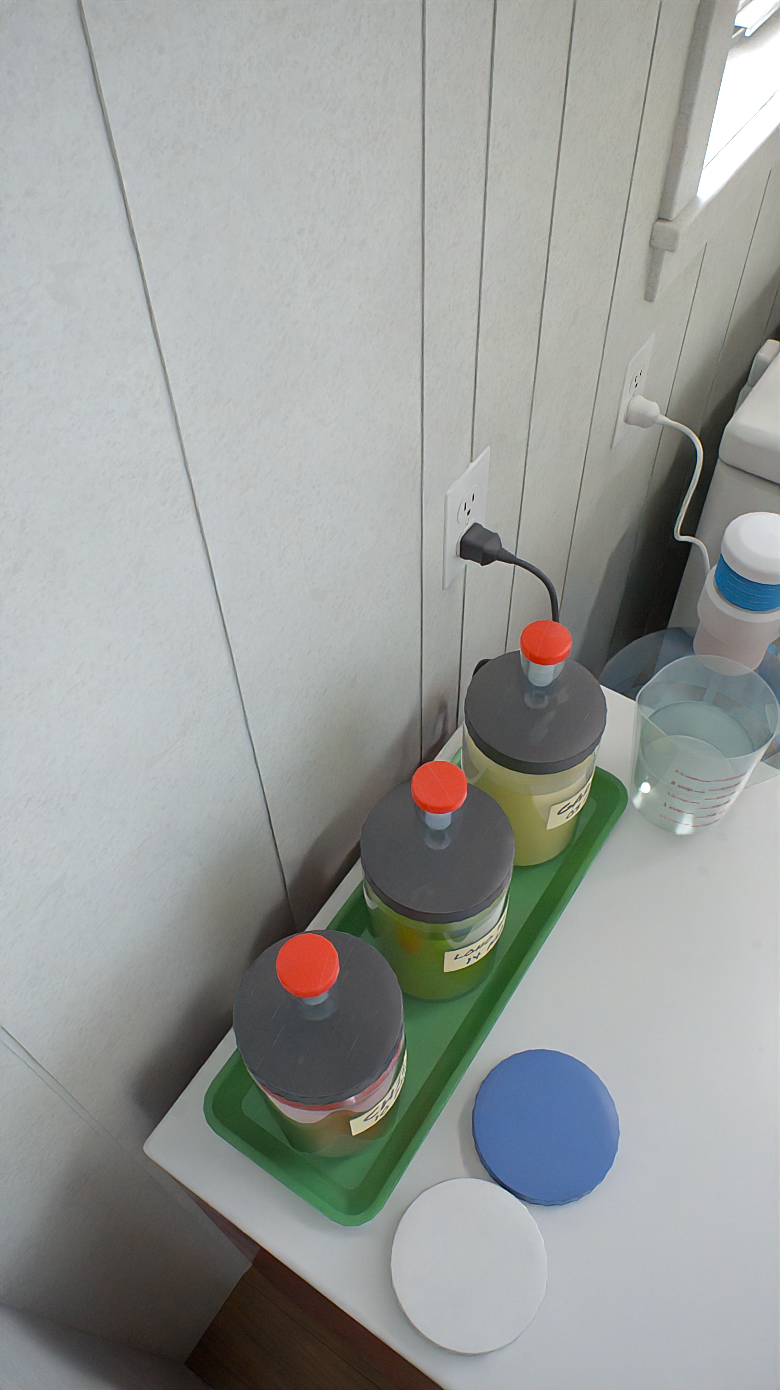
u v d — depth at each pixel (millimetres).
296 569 645
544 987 787
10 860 524
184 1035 834
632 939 809
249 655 643
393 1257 664
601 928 815
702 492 1743
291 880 885
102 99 367
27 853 534
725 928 812
